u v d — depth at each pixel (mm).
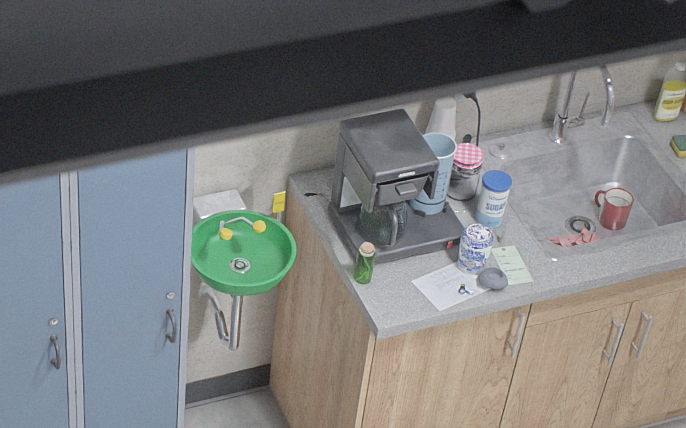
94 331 3961
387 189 4032
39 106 882
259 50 923
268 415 5006
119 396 4166
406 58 920
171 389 4215
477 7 958
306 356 4662
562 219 4603
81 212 3666
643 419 4958
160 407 4253
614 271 4208
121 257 3810
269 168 4432
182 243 3845
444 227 4256
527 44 931
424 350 4233
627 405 4747
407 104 901
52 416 4135
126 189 3661
